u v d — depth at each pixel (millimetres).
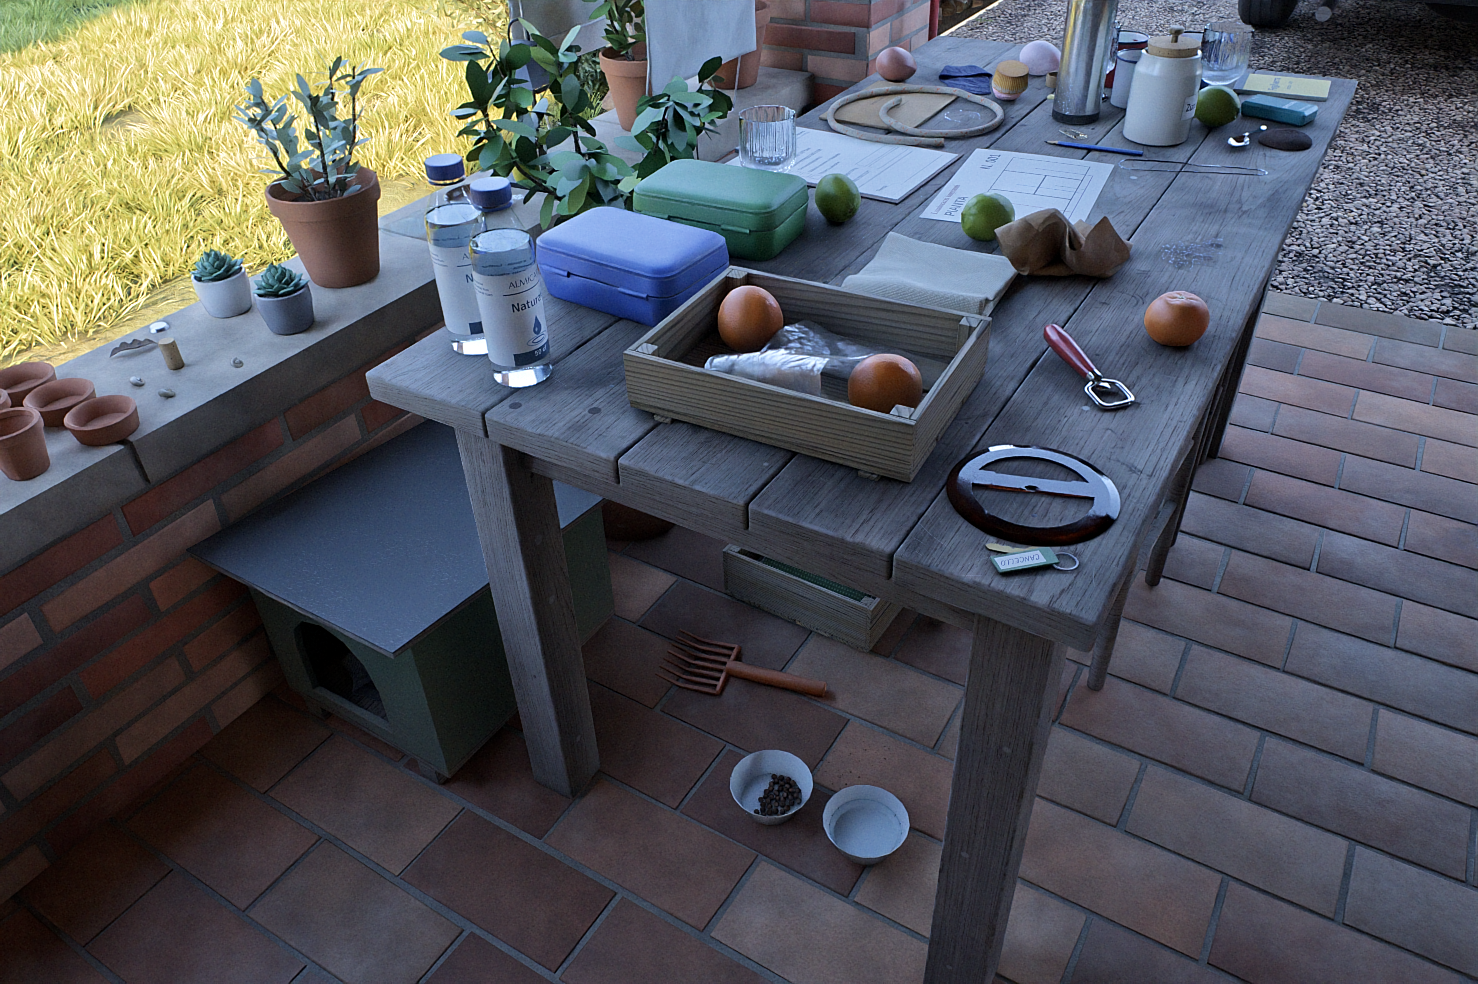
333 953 1414
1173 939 1391
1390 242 3087
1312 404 2411
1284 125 1700
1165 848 1504
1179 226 1395
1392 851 1485
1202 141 1664
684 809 1581
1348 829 1516
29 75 4577
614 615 1930
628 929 1427
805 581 1817
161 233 3268
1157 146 1641
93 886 1508
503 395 1105
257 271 3131
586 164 1494
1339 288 2888
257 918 1460
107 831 1582
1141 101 1617
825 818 1519
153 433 1452
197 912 1470
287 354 1611
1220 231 1378
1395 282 2906
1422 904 1418
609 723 1719
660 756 1661
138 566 1516
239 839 1564
